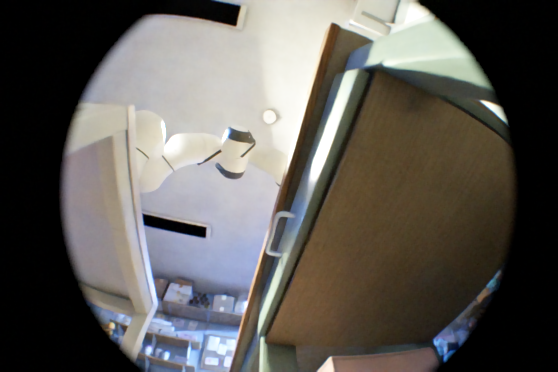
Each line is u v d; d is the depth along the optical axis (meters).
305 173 0.363
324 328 0.452
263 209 2.274
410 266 0.369
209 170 2.018
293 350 0.475
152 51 1.481
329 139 0.272
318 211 0.318
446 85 0.170
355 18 1.142
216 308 2.461
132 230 0.270
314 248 0.329
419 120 0.241
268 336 0.455
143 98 1.651
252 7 1.404
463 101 0.261
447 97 0.258
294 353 0.468
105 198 0.229
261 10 1.419
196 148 0.674
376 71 0.217
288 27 1.492
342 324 0.450
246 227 2.376
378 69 0.215
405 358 0.239
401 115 0.237
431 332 0.534
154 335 2.017
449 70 0.132
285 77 1.673
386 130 0.245
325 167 0.277
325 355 0.798
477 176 0.285
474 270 0.403
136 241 0.286
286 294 0.384
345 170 0.267
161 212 2.209
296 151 0.371
